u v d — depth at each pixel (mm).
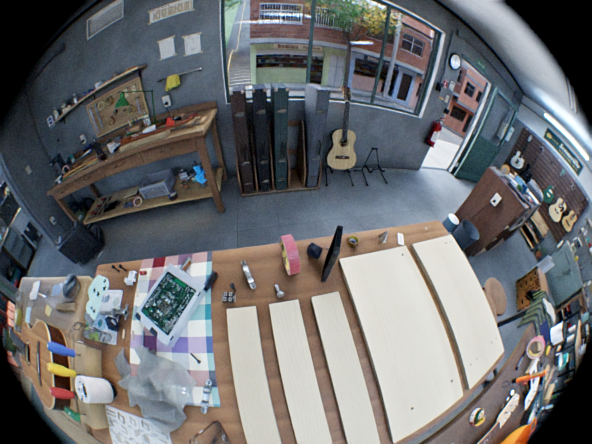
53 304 291
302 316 440
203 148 1215
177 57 931
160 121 1286
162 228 1635
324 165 2344
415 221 1862
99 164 914
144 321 355
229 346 380
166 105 1246
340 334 397
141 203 1572
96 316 344
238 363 343
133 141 957
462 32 623
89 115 881
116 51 554
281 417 279
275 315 422
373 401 298
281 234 1660
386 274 501
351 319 437
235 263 525
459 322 391
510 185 968
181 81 1140
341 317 424
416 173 2568
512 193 904
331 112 1752
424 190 2280
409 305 440
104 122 1056
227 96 1452
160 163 1760
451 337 380
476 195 1363
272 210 1841
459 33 659
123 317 372
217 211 1805
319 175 1967
